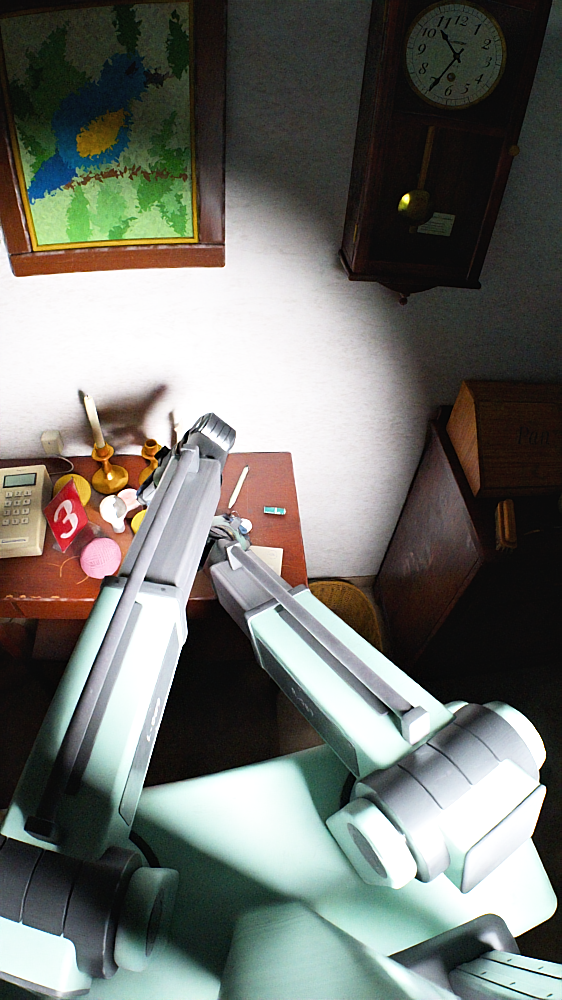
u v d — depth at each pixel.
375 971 0.124
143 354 1.084
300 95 0.724
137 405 1.188
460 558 1.149
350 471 1.431
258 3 0.608
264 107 0.735
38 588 1.011
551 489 1.104
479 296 1.039
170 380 1.144
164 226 0.865
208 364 1.122
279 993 0.126
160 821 0.457
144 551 0.507
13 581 1.015
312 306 1.035
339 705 0.447
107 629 0.433
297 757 0.518
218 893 0.413
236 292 0.996
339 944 0.178
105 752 0.370
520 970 0.295
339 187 0.850
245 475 1.255
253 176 0.824
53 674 1.592
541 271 0.996
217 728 1.526
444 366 1.179
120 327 1.027
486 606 1.200
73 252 0.860
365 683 0.437
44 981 0.230
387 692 0.415
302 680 0.487
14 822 0.313
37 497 1.093
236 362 1.125
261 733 1.525
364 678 0.439
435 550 1.302
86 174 0.773
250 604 0.623
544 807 1.368
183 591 0.558
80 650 0.441
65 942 0.253
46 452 1.221
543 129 0.769
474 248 0.841
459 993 0.329
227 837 0.452
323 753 0.520
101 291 0.959
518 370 1.202
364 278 0.867
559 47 0.655
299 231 0.910
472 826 0.313
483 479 1.074
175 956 0.367
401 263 0.855
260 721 1.552
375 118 0.667
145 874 0.313
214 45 0.630
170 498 0.575
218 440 0.771
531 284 1.020
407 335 1.106
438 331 1.103
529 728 0.385
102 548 0.993
